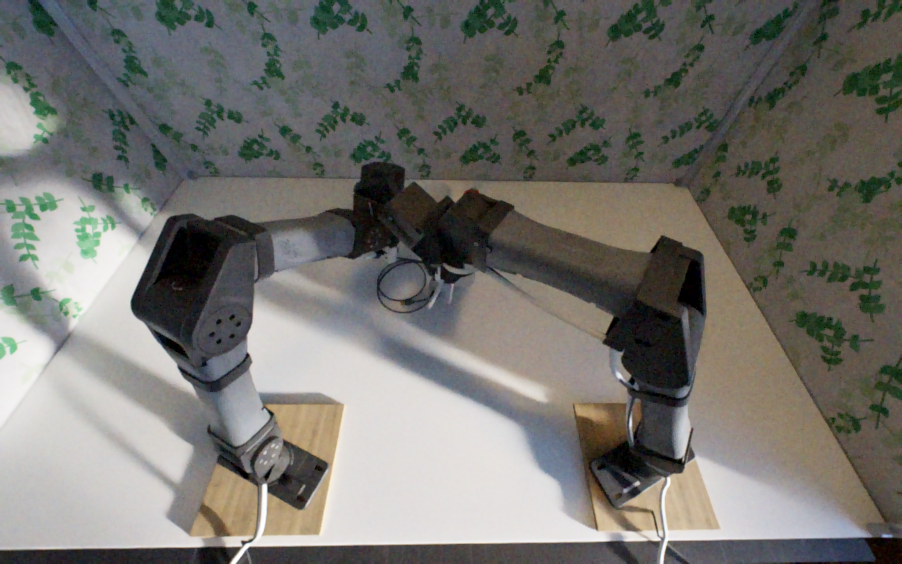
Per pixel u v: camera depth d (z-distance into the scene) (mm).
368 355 713
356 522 548
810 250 689
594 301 334
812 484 596
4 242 617
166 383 668
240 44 744
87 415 631
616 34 736
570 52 763
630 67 790
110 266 806
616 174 1039
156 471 582
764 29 731
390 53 761
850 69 621
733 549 543
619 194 1031
